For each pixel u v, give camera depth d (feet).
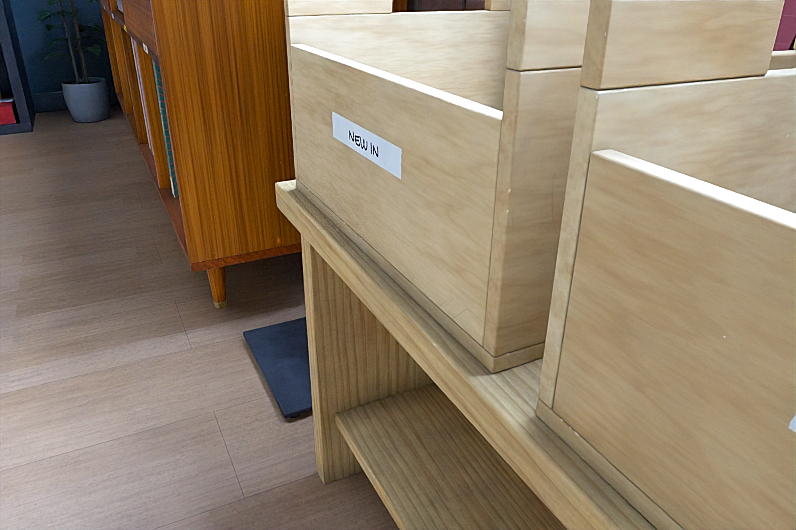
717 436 0.738
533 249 1.110
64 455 2.858
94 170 6.789
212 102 3.311
